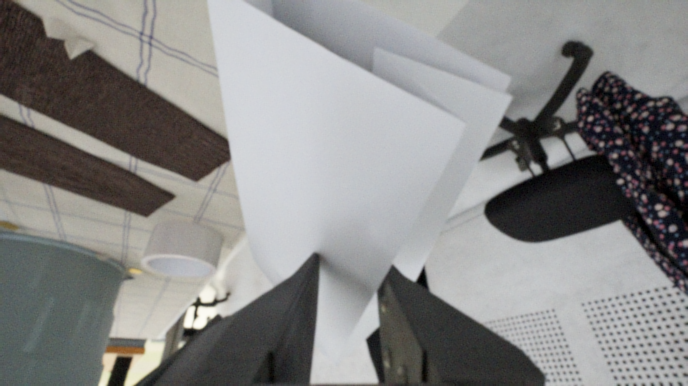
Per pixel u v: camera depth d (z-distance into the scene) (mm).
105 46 187
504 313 1507
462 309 1711
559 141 1367
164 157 272
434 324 71
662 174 657
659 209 623
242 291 3327
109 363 2301
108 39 183
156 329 1056
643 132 683
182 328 1345
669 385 986
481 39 950
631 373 1066
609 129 724
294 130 96
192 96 222
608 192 844
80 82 204
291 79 83
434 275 1953
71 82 204
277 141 110
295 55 76
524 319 1421
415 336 67
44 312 376
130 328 1029
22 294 367
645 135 679
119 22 176
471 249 1778
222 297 3524
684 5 871
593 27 924
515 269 1526
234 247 460
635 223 932
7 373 327
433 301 83
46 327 372
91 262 446
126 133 246
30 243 400
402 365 78
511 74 1062
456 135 56
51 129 246
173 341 1316
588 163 763
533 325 1381
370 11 82
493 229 1697
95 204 346
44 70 196
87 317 420
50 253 409
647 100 694
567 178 786
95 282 446
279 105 96
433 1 172
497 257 1627
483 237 1735
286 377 73
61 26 171
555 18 899
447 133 57
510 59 1012
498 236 1658
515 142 931
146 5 168
